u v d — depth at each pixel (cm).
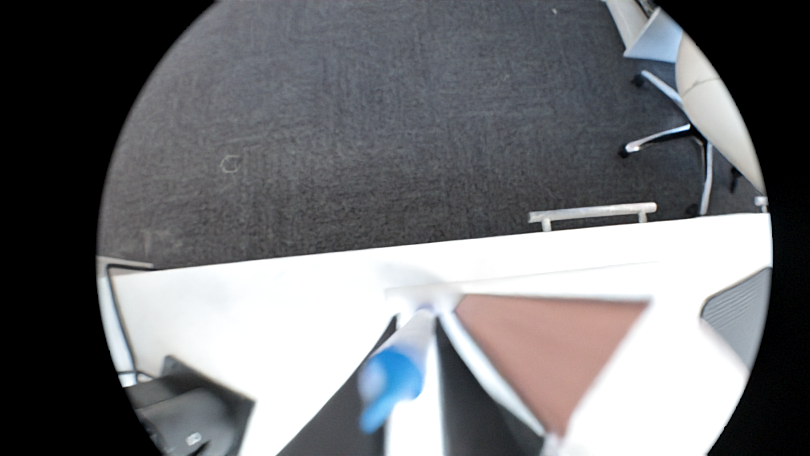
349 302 24.0
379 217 110.9
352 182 112.6
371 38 120.9
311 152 114.2
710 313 23.3
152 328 23.7
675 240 24.6
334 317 23.8
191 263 108.8
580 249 24.5
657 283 24.1
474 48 120.1
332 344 23.6
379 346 11.4
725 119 62.5
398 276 24.3
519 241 24.6
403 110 116.3
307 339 23.6
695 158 114.2
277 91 117.8
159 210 111.6
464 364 10.7
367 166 113.4
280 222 110.7
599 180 112.7
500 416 8.5
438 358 11.1
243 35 122.2
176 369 22.7
